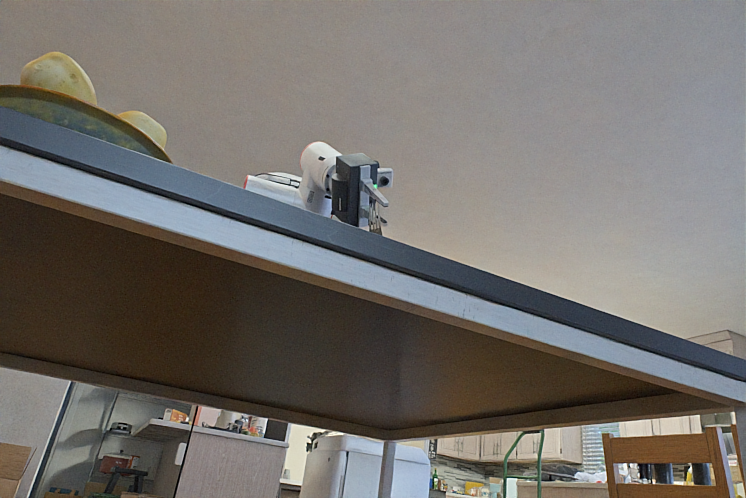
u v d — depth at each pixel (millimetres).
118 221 519
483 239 4093
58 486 5812
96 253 693
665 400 955
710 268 4054
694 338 5340
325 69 2707
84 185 502
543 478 4002
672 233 3680
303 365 1111
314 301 753
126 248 665
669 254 3943
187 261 678
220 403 1605
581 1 2188
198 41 2645
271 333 926
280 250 566
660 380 769
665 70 2447
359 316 786
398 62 2604
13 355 1421
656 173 3119
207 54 2716
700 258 3938
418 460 3557
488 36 2401
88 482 5529
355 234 602
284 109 3023
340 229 595
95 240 655
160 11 2506
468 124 2943
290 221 572
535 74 2564
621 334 735
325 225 589
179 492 3374
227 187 553
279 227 564
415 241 4262
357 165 975
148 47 2724
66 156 494
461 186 3490
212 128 3266
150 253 670
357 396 1338
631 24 2254
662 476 3243
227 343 1026
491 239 4077
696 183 3156
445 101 2805
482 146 3097
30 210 601
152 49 2733
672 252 3911
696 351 792
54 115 549
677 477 5449
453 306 640
